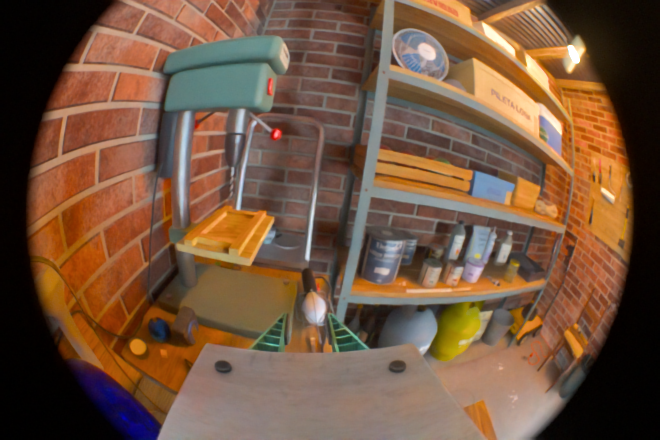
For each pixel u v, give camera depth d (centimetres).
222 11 44.0
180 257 47.1
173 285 48.4
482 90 67.6
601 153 44.8
